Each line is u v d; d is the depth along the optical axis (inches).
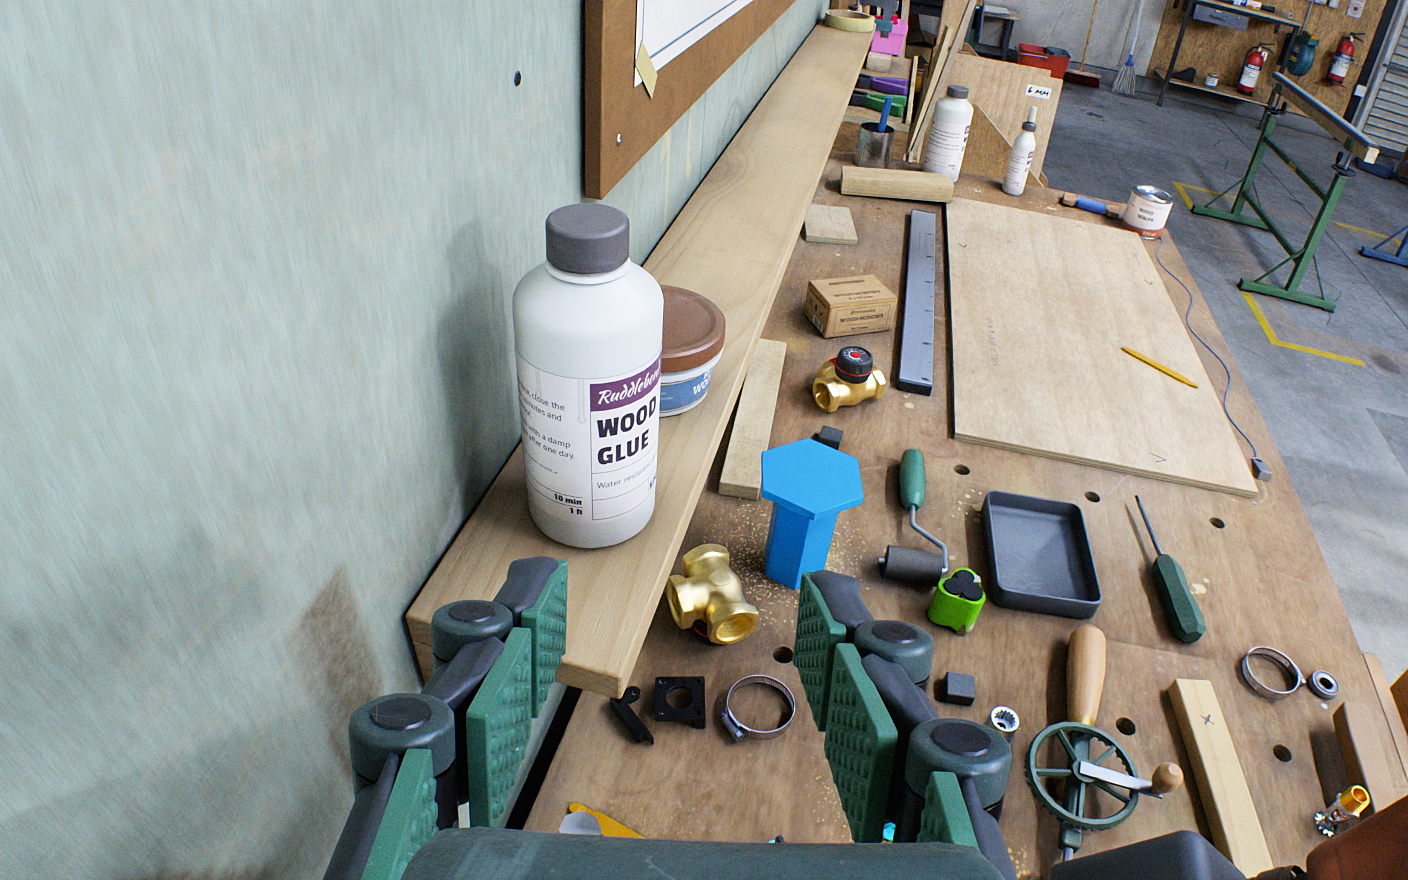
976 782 4.45
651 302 14.16
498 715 5.09
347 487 12.55
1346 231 161.15
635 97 20.68
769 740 26.27
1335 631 30.79
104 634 8.01
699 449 19.47
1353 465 92.31
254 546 10.48
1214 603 31.93
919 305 48.81
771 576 31.80
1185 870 9.36
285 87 9.20
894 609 31.03
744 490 35.09
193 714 9.66
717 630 27.70
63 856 7.58
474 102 13.87
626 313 13.73
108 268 7.29
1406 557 79.29
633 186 24.21
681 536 17.81
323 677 12.75
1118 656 29.62
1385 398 105.93
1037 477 37.80
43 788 7.27
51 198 6.45
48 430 6.93
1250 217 154.29
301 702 12.20
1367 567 77.85
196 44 7.67
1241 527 35.78
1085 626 29.15
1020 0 234.85
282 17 8.81
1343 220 166.89
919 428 40.21
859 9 76.45
